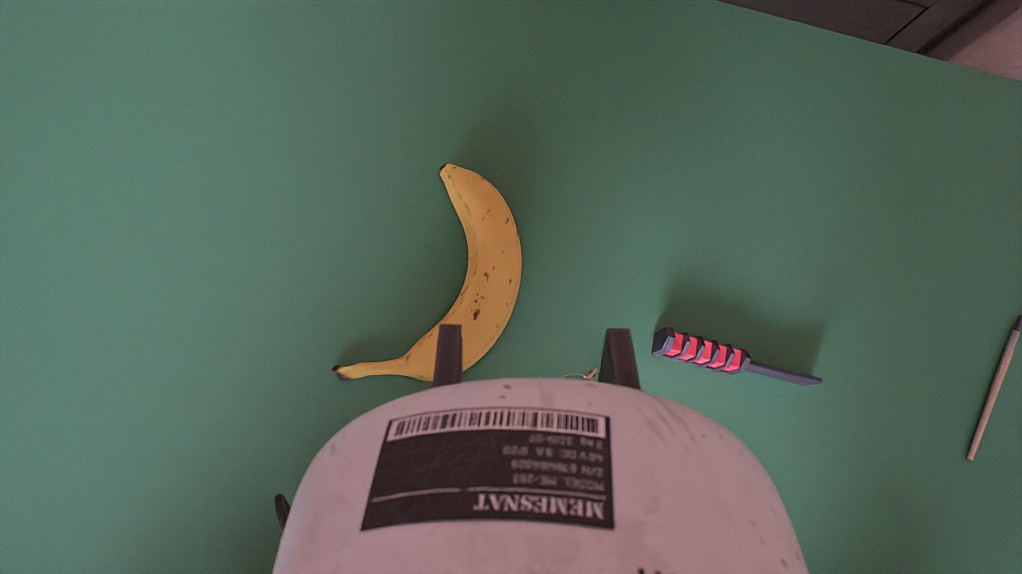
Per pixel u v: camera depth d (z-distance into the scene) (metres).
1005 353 0.577
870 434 0.541
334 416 0.470
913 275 0.586
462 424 0.095
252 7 0.536
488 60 0.563
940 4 0.813
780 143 0.595
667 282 0.542
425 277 0.506
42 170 0.475
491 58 0.564
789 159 0.593
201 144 0.501
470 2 0.574
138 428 0.445
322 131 0.521
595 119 0.567
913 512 0.530
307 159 0.513
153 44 0.513
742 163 0.583
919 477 0.539
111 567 0.423
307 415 0.466
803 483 0.520
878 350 0.561
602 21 0.594
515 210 0.533
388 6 0.558
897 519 0.526
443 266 0.511
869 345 0.561
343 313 0.489
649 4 0.607
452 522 0.084
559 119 0.561
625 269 0.538
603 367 0.135
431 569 0.080
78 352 0.450
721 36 0.613
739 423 0.523
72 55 0.500
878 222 0.593
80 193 0.476
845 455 0.532
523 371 0.502
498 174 0.538
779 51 0.621
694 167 0.573
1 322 0.446
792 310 0.556
